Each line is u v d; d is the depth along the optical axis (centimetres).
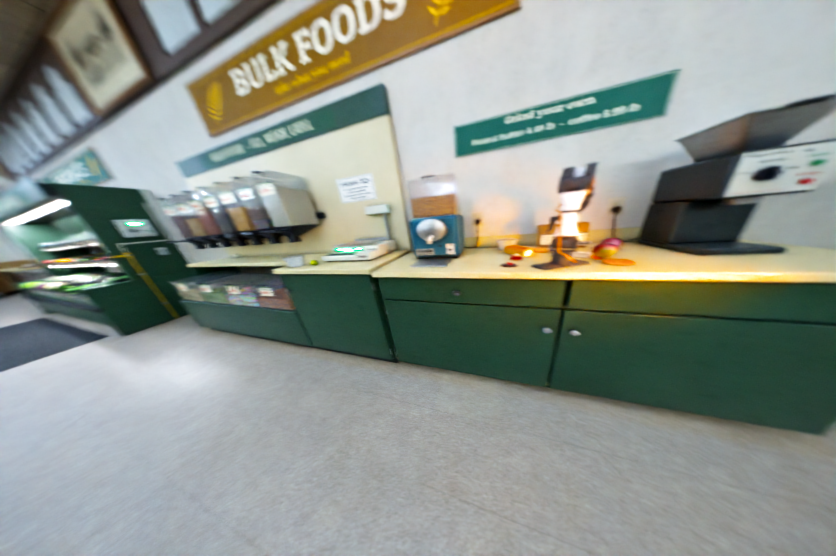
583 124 95.8
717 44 75.5
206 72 144.9
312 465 81.2
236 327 178.4
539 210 117.3
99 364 168.9
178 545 63.3
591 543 56.0
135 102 180.7
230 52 134.8
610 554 54.0
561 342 83.3
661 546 54.5
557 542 56.8
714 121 83.4
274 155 152.9
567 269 72.5
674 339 69.1
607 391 86.4
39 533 69.2
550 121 99.0
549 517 61.5
